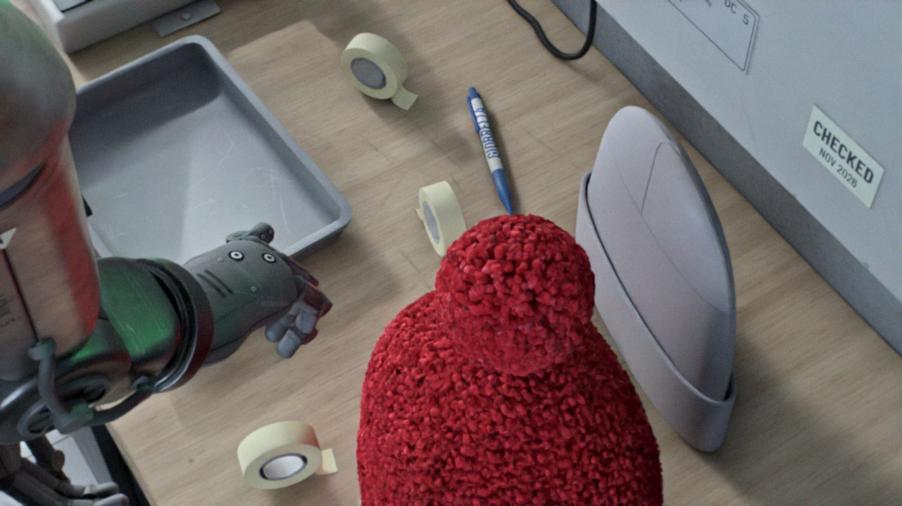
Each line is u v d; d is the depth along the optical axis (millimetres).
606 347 839
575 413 784
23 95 401
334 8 1287
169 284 675
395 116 1210
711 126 1152
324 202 1136
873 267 734
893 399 1043
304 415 1038
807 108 721
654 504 829
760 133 768
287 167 1167
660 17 803
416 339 821
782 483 1003
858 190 714
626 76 1237
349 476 1008
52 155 436
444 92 1226
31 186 432
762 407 1039
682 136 1194
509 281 714
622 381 827
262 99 1222
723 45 760
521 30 1269
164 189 1159
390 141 1193
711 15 757
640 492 811
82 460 2060
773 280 1106
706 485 1002
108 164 1175
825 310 1089
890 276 725
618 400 805
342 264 1118
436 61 1247
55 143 427
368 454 881
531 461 775
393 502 859
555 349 730
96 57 1253
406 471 824
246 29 1272
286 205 1148
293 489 1003
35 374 576
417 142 1192
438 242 1112
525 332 718
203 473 1011
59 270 506
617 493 800
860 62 669
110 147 1186
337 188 1164
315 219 1140
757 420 1033
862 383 1051
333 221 1133
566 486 782
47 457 968
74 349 580
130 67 1204
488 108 1214
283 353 811
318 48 1258
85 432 1602
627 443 800
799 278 1107
